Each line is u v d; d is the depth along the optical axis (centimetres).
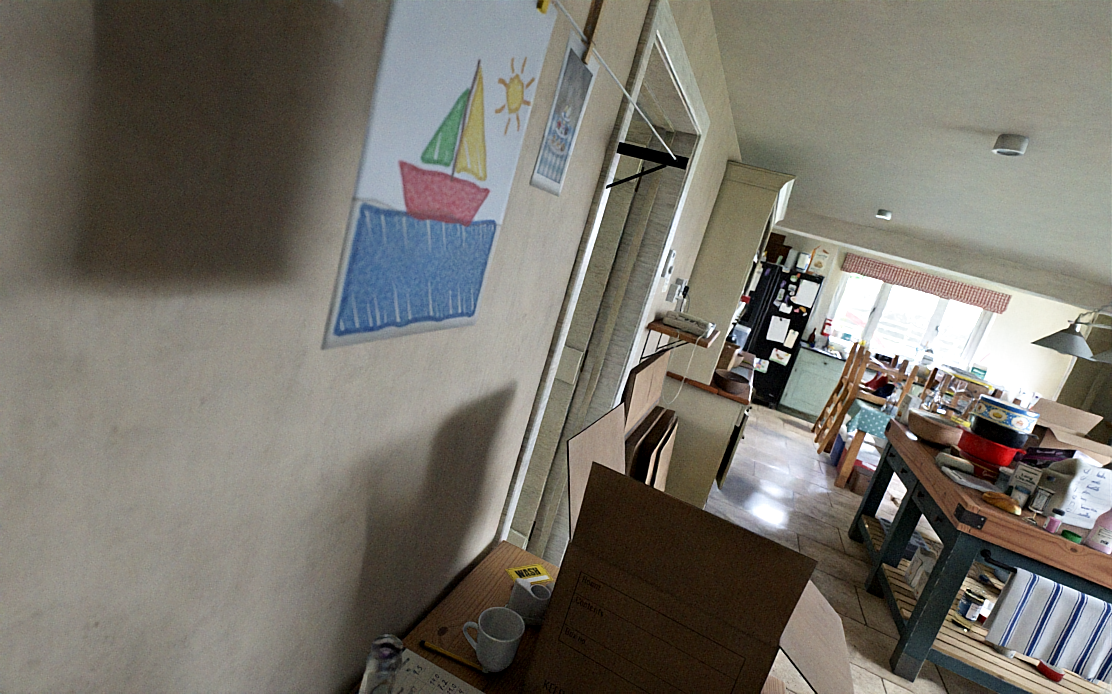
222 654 60.4
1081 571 227.9
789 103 223.5
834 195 393.5
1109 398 524.0
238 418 51.5
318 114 48.4
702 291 318.3
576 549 89.3
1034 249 378.5
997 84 155.7
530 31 46.9
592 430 98.9
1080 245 326.0
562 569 90.6
